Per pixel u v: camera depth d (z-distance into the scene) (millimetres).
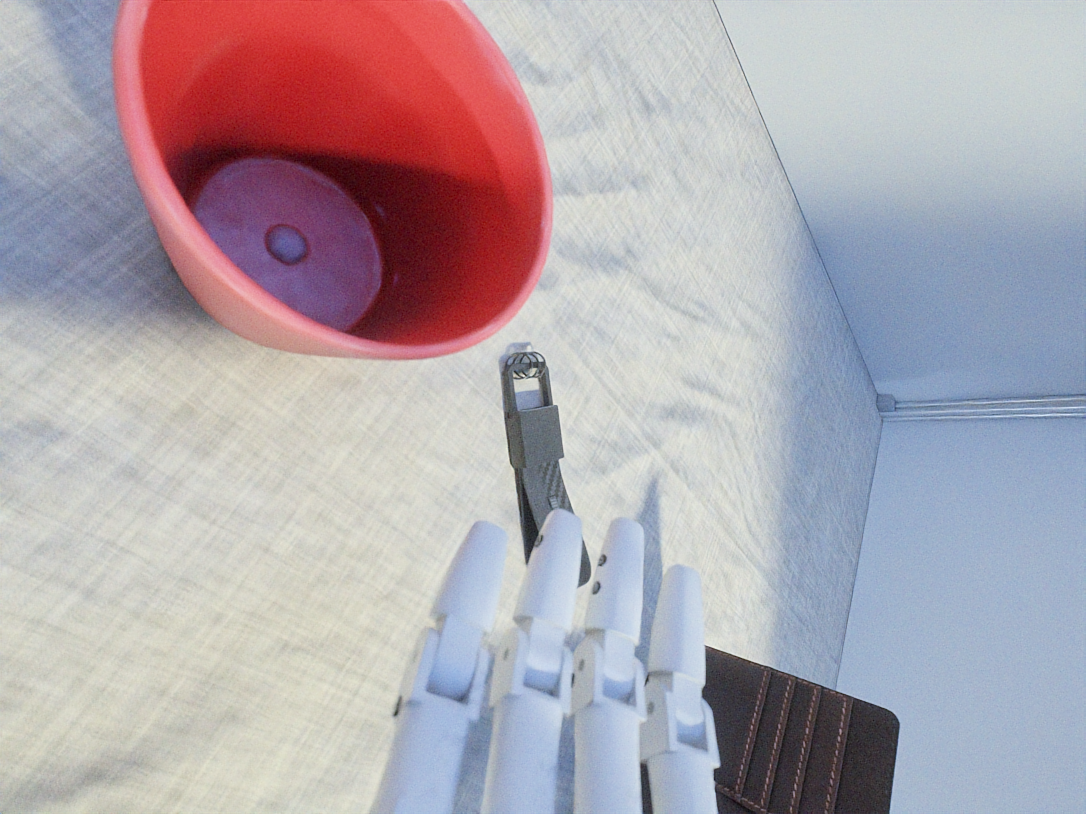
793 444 505
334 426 204
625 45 347
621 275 332
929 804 453
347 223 204
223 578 176
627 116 344
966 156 439
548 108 294
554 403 287
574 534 129
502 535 118
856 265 565
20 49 148
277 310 103
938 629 527
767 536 457
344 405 207
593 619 124
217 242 173
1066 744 426
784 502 485
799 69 444
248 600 181
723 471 410
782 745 263
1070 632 466
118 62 88
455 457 241
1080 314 500
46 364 149
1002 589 516
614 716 108
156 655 163
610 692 115
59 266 152
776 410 482
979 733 461
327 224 198
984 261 501
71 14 156
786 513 487
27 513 145
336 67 154
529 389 275
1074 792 408
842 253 561
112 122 162
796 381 516
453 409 242
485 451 253
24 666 143
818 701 265
